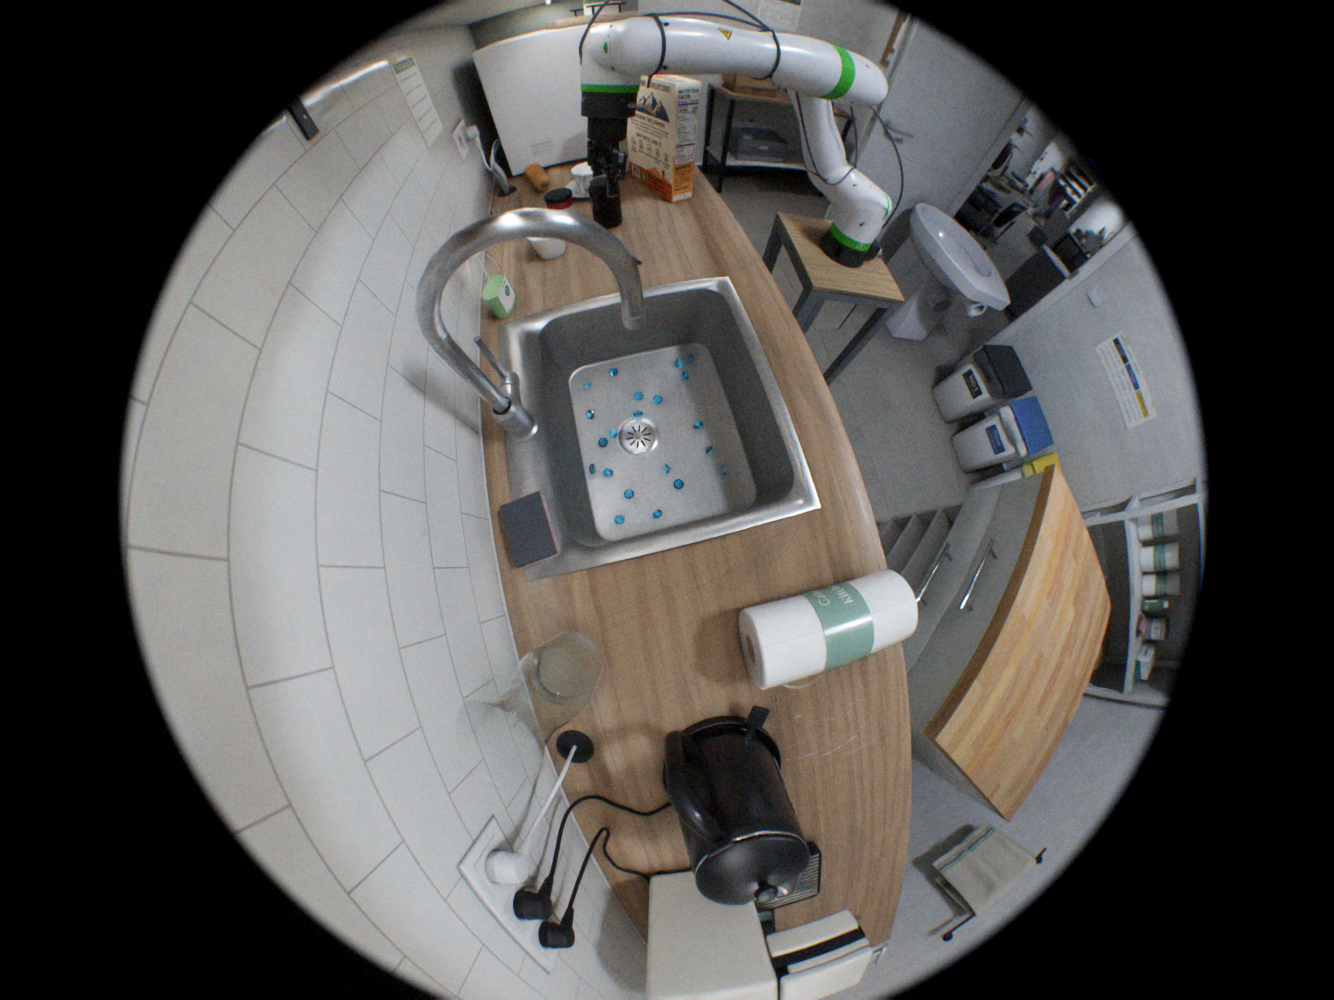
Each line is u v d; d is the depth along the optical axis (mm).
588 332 591
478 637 351
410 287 307
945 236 1112
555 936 149
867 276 745
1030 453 949
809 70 200
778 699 420
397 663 209
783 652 331
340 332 193
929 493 1410
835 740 404
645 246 571
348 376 208
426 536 305
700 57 188
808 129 448
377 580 217
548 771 381
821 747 403
